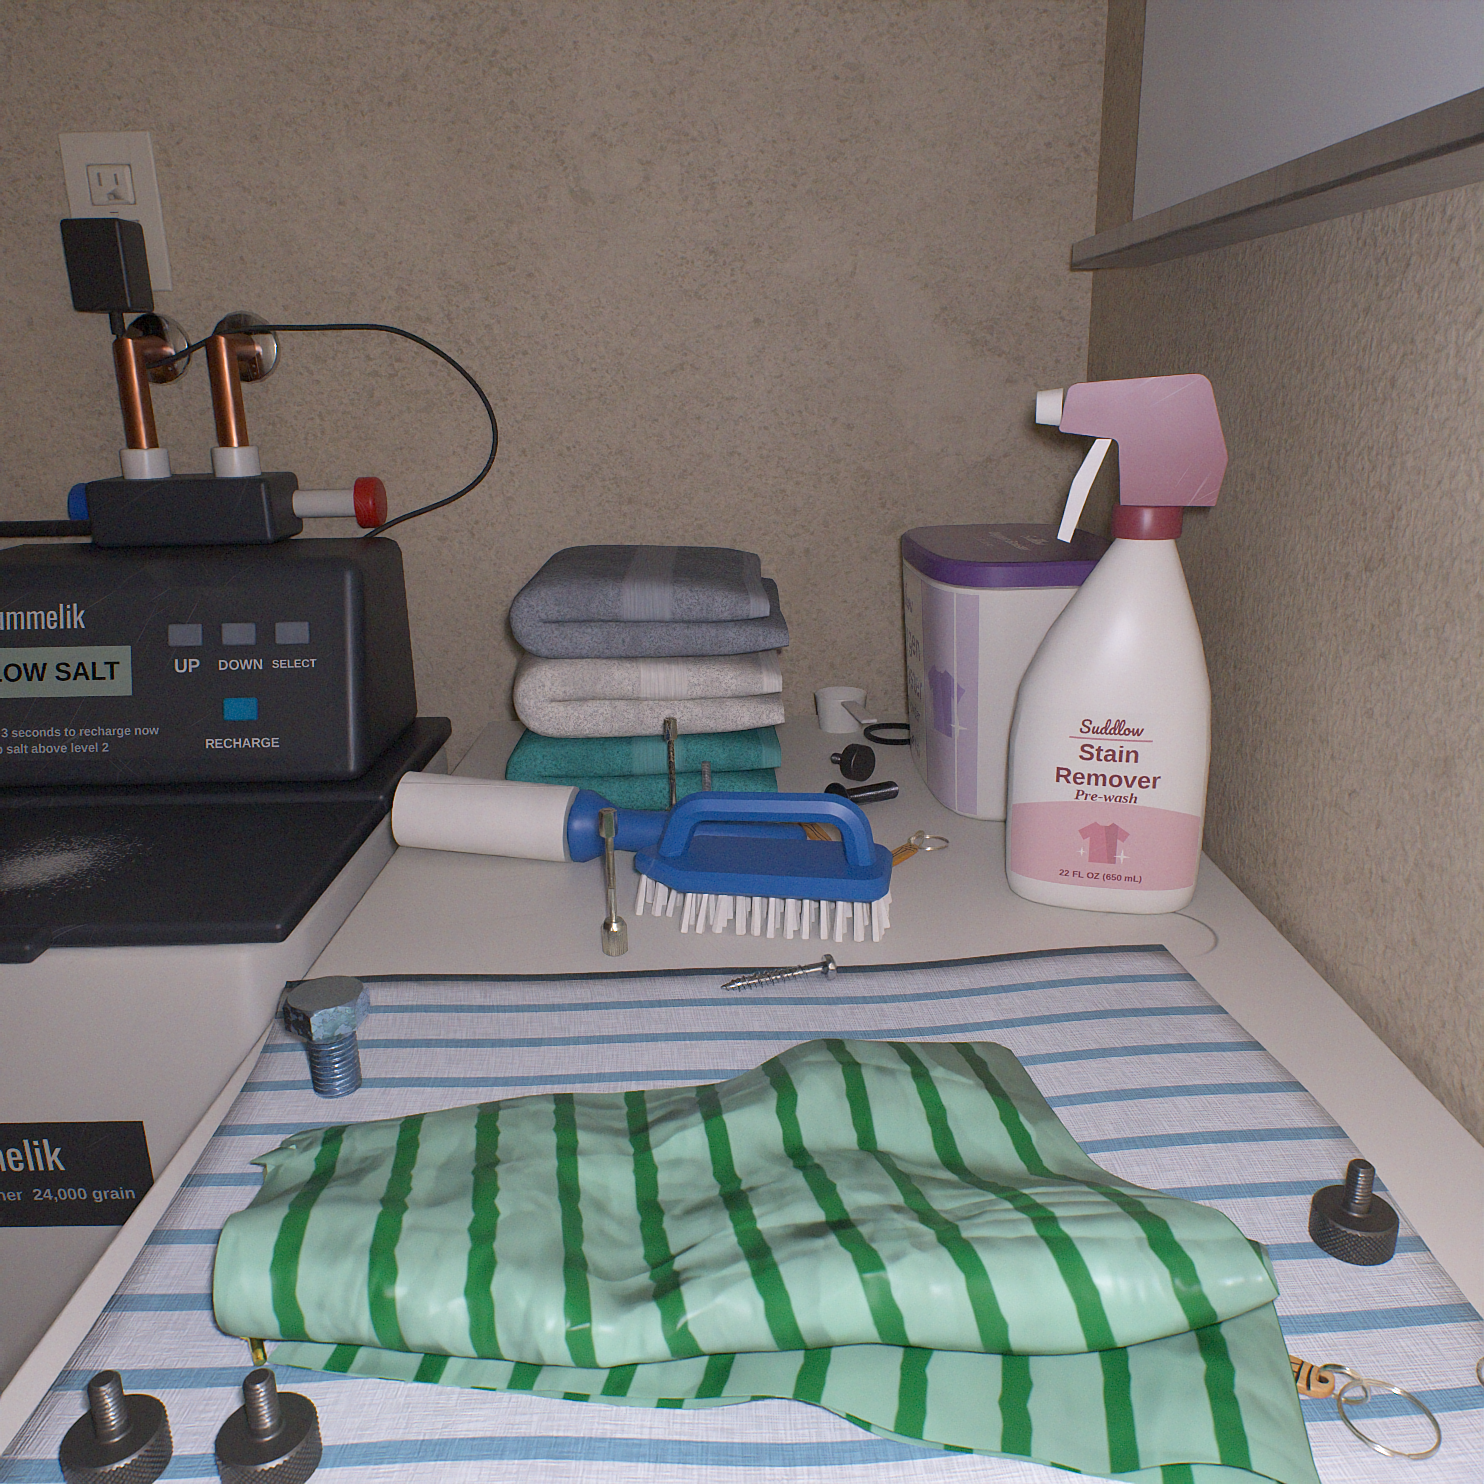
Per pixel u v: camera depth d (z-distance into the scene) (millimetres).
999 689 739
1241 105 636
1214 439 578
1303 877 608
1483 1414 332
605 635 776
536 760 793
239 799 856
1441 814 484
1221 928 623
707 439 993
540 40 911
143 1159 706
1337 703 569
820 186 939
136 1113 698
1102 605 606
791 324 968
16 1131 701
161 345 959
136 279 927
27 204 945
